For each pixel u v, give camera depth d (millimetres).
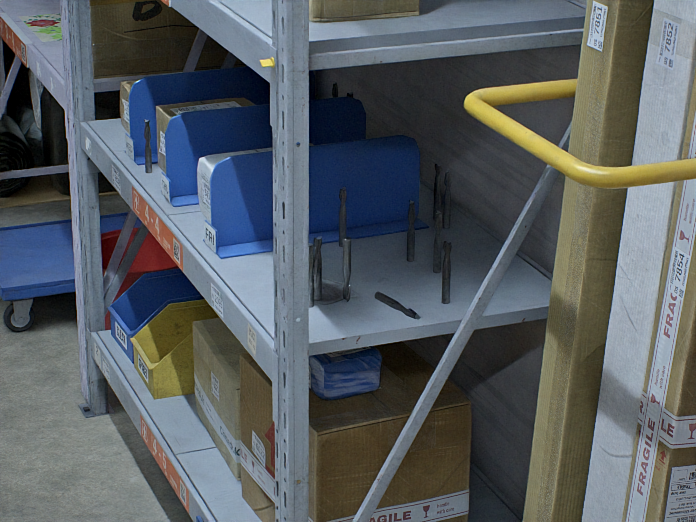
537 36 2396
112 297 3678
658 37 2209
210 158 2955
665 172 2013
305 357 2411
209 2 2531
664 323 2222
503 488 3067
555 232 2751
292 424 2442
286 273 2356
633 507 2314
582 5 2521
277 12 2252
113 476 3479
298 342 2400
